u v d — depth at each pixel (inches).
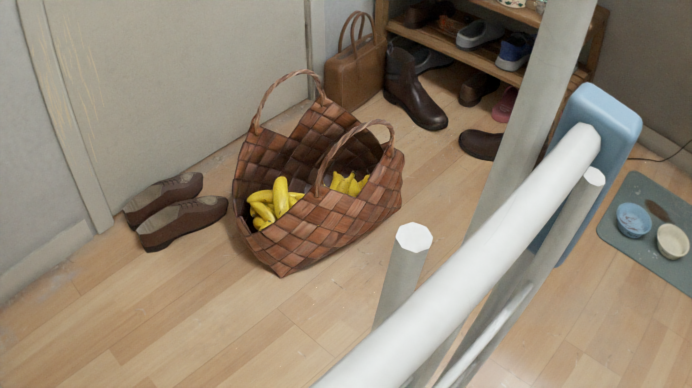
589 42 64.79
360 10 70.21
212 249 52.82
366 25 72.88
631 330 43.98
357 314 47.18
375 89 71.01
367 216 50.16
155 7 46.82
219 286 49.38
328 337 45.36
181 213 52.62
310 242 47.61
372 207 49.90
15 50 36.40
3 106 37.93
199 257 52.00
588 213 6.82
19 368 40.20
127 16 44.84
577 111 6.14
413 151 64.16
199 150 61.44
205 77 56.63
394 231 54.65
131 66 48.24
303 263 49.53
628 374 40.35
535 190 5.20
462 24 73.67
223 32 55.26
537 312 46.60
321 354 44.06
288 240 46.58
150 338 44.60
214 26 53.86
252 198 52.15
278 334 45.54
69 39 40.98
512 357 43.16
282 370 42.81
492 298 9.61
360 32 68.16
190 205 54.00
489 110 70.83
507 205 5.10
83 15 40.89
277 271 49.53
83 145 47.60
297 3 61.36
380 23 71.64
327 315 47.11
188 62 53.71
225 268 51.03
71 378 40.42
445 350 6.84
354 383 3.70
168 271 50.55
